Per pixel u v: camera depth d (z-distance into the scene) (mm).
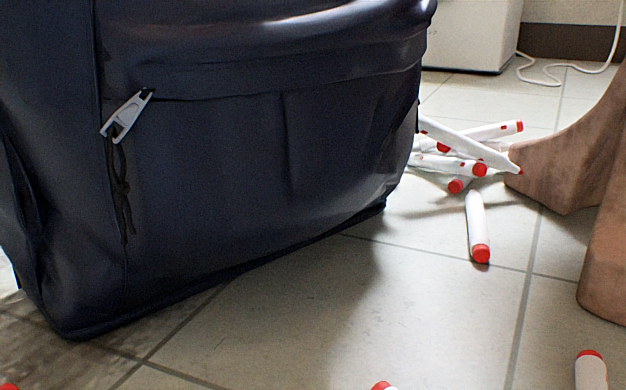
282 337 349
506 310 374
